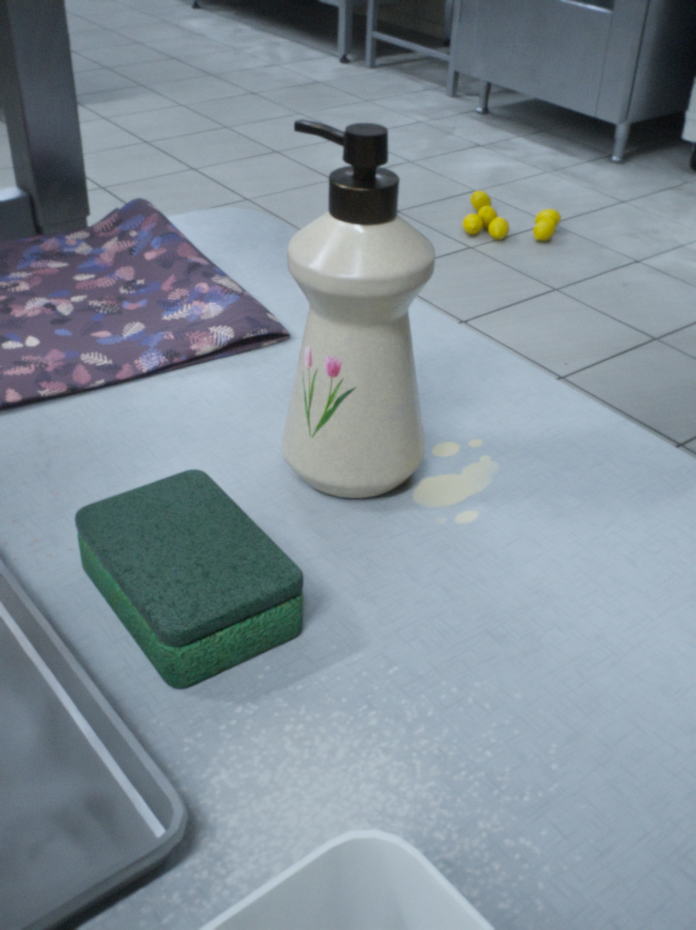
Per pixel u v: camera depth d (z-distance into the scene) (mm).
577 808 362
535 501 510
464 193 2936
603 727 392
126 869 316
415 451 502
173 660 391
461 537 485
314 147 3236
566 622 439
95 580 442
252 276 718
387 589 454
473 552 476
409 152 3221
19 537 476
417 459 506
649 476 531
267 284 708
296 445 498
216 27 4585
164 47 4254
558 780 371
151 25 4580
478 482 521
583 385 2053
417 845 348
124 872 316
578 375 2085
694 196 2965
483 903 331
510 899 332
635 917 328
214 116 3479
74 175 813
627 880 339
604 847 349
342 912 285
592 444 554
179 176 2984
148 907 326
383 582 457
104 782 362
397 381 476
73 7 4847
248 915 259
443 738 386
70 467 523
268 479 519
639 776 374
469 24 3373
